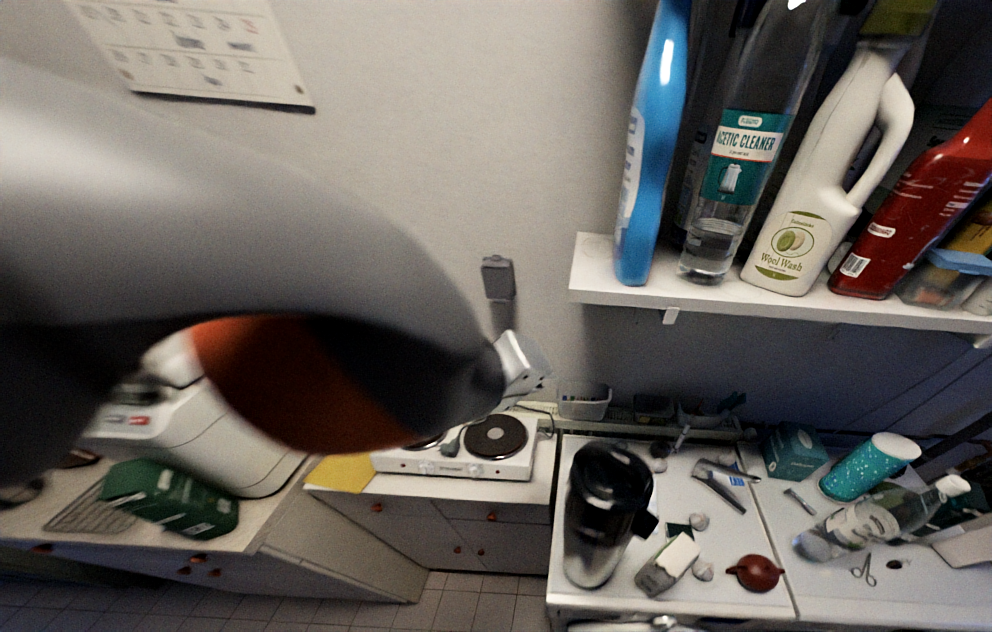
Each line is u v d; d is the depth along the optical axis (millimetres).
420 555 1193
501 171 481
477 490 748
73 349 78
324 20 372
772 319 662
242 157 99
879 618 615
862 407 866
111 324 81
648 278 421
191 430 528
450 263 598
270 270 100
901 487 809
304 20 373
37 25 386
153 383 118
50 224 71
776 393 838
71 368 80
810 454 736
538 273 606
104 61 407
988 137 292
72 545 694
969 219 409
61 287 74
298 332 140
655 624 643
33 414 82
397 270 135
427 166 480
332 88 418
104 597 1316
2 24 386
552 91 411
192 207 87
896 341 691
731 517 743
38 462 91
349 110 434
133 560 801
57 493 673
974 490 581
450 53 388
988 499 1190
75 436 95
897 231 355
